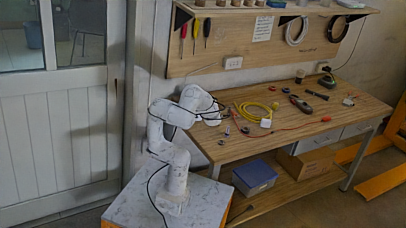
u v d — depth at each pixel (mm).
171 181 1351
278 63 2285
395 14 2789
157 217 1366
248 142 1694
